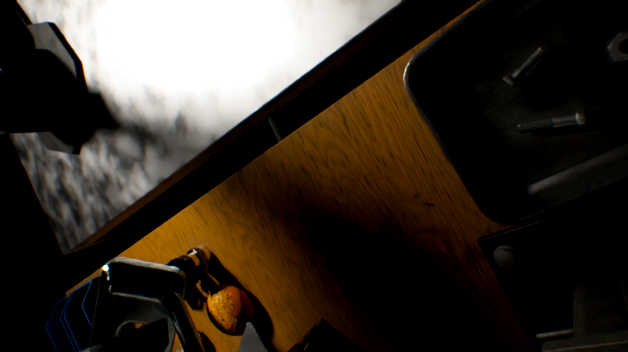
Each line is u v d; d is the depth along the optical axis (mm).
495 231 321
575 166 269
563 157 272
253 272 499
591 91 255
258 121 456
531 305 309
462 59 294
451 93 304
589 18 247
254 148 1643
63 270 3075
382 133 358
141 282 137
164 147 505
